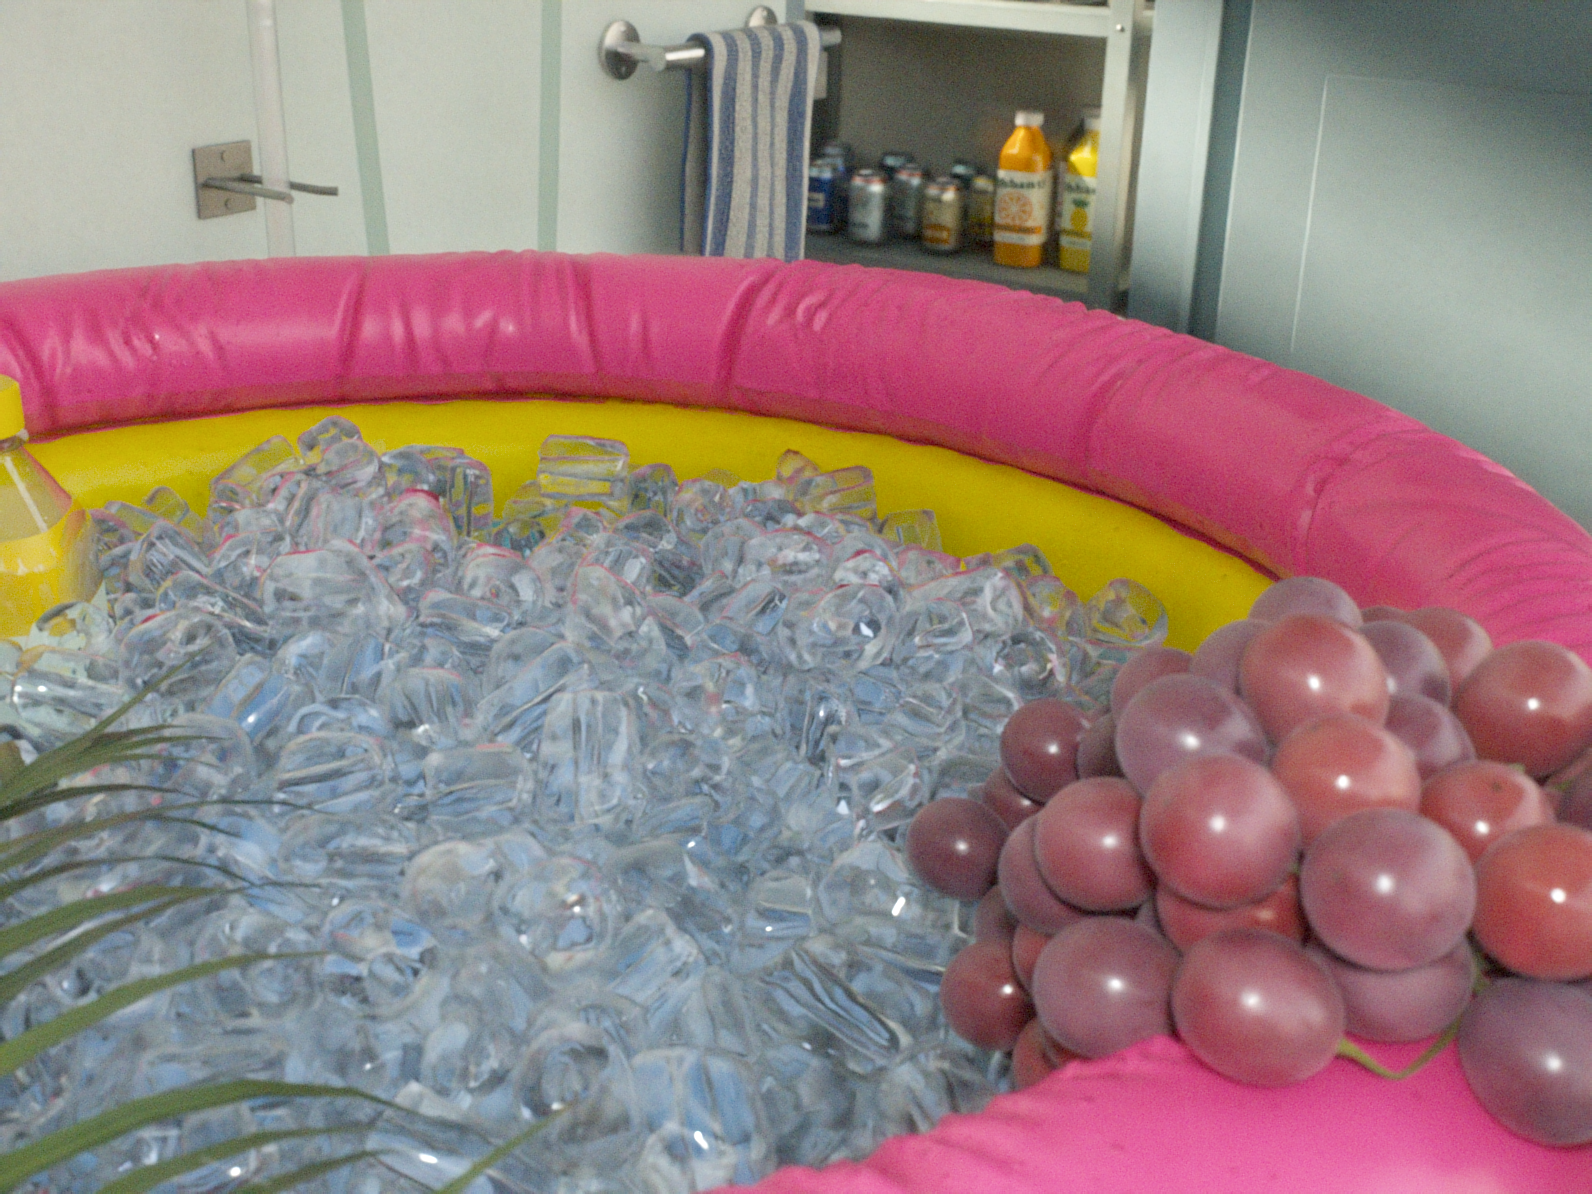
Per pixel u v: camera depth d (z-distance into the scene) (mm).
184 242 1160
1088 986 372
